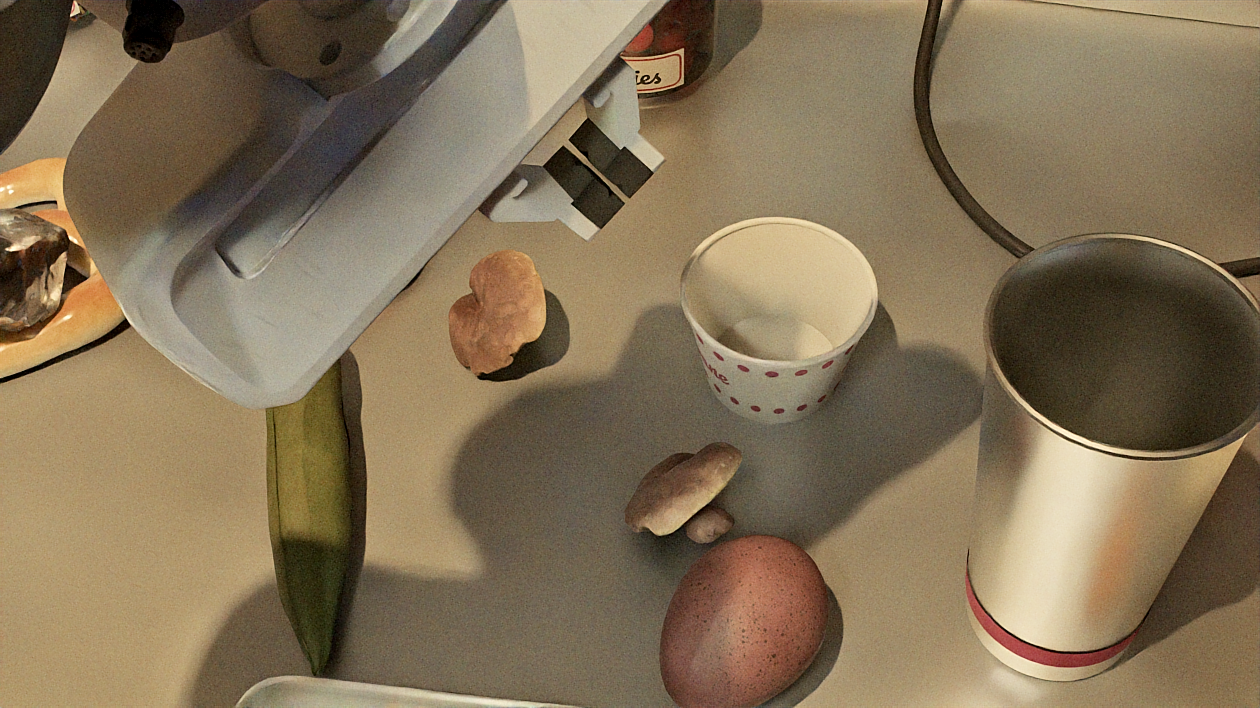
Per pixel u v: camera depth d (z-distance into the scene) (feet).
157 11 1.137
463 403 2.639
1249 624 2.362
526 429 2.605
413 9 1.259
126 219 1.300
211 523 2.517
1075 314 2.135
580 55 1.408
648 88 2.980
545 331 2.722
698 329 2.475
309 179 1.356
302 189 1.358
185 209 1.272
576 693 2.329
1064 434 1.873
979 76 3.054
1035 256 2.034
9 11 0.823
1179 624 2.365
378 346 2.714
